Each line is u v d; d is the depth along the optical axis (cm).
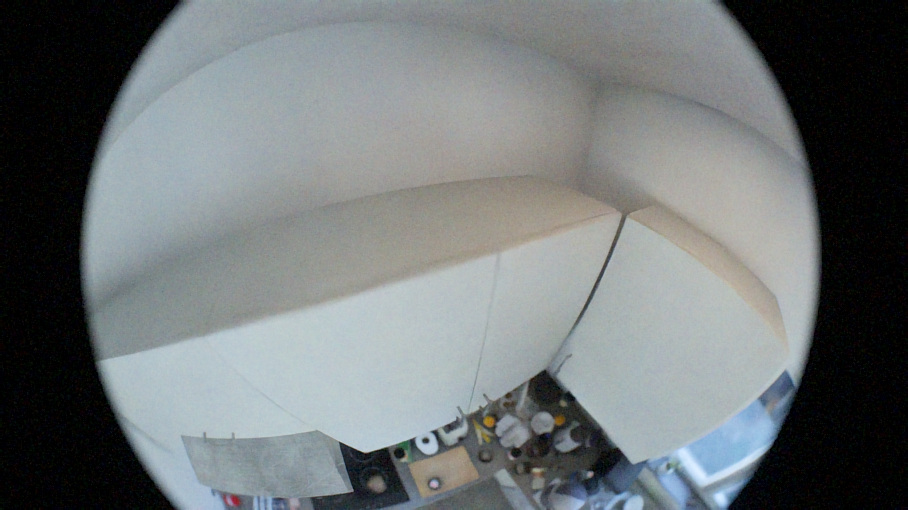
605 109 60.7
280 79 25.8
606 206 47.0
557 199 47.9
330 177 42.5
